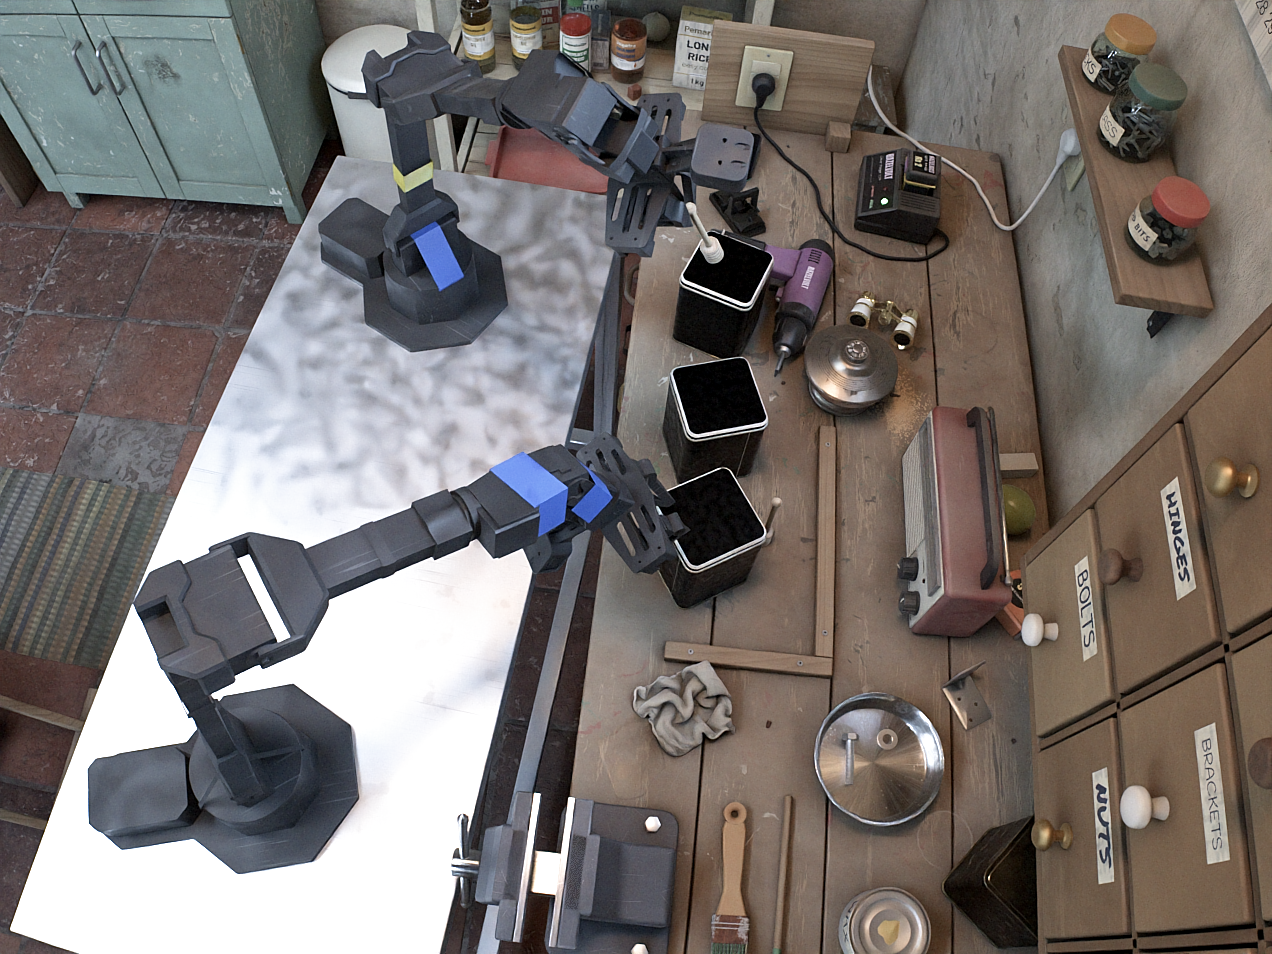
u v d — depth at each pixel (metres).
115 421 2.220
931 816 1.035
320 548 0.734
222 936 0.939
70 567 2.030
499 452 1.235
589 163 0.769
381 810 1.015
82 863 0.963
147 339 2.337
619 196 2.459
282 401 1.257
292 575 0.708
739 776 1.050
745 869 1.001
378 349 1.303
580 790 1.035
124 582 2.022
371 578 0.746
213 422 1.236
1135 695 0.657
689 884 0.992
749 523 1.053
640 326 1.338
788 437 1.263
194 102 2.129
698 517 1.054
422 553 0.765
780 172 1.498
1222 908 0.505
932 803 1.043
